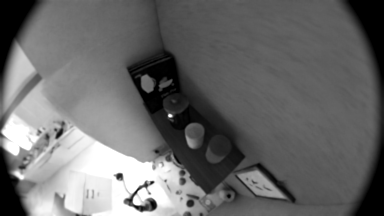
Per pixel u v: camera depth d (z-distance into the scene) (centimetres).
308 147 13.9
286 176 22.2
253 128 27.3
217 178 33.4
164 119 51.1
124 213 126.8
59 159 144.4
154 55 43.9
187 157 39.1
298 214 15.5
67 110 28.7
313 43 6.9
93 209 87.9
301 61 9.9
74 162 179.1
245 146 34.9
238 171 47.0
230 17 14.9
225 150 27.9
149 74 38.3
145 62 39.7
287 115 16.5
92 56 26.7
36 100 72.7
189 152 40.4
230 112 32.7
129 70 36.7
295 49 9.7
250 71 19.3
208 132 45.7
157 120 50.9
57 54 15.7
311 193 14.1
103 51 28.8
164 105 37.6
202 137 34.5
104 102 42.1
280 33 10.2
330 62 6.0
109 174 175.6
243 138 33.7
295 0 5.2
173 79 48.1
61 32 12.7
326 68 6.9
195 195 93.4
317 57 7.4
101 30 23.1
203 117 50.9
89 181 108.7
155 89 45.0
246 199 57.5
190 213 77.2
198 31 23.6
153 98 47.6
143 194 96.2
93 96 36.2
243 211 45.9
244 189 58.4
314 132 12.0
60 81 21.3
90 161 189.2
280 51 12.0
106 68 33.9
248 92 22.8
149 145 93.5
